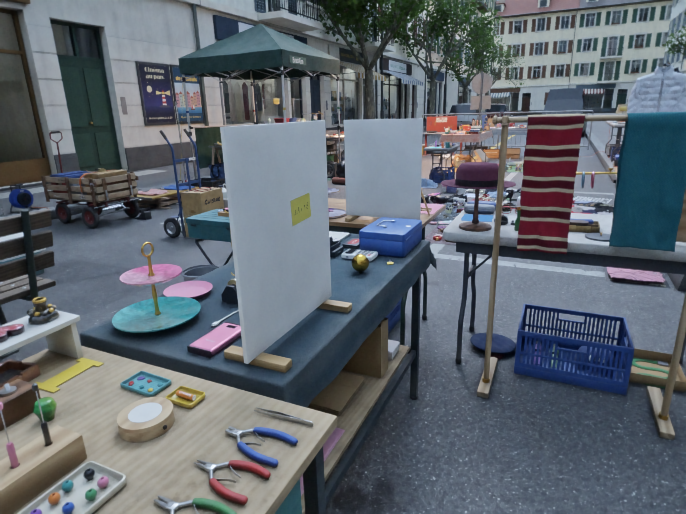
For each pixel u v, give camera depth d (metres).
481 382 2.153
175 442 0.770
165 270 1.220
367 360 1.773
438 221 5.256
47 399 0.830
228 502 0.648
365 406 1.611
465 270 2.289
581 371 2.128
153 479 0.693
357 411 1.585
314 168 1.141
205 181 7.442
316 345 1.073
